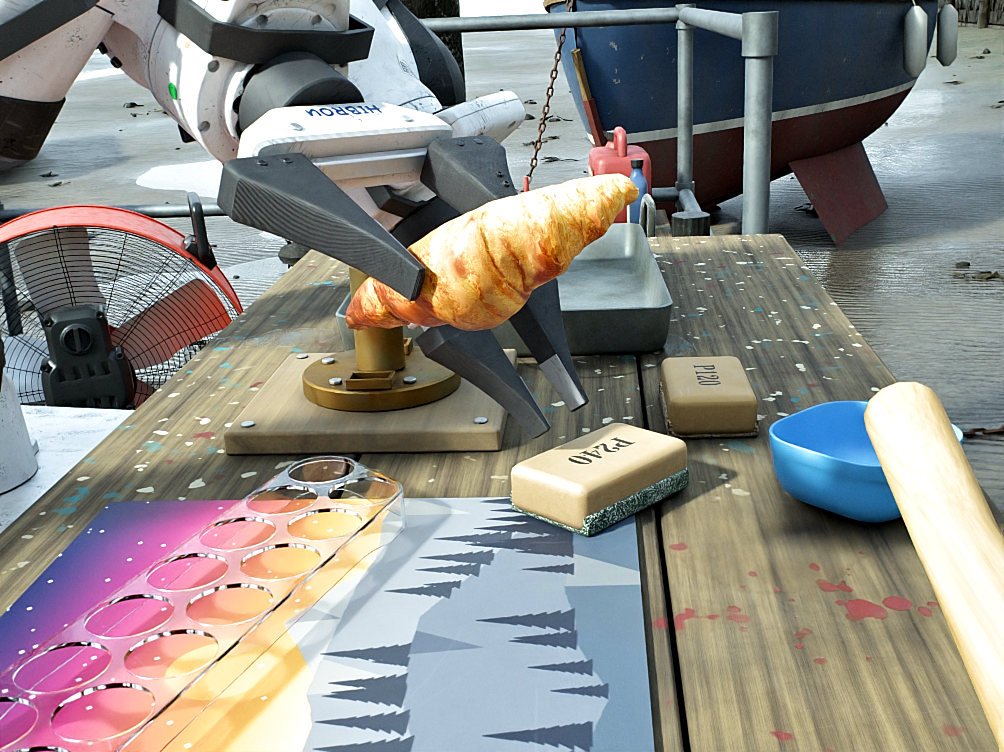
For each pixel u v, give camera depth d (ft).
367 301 1.645
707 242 4.910
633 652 1.864
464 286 1.547
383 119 1.827
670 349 3.470
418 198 2.339
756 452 2.673
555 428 2.879
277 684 1.821
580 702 1.739
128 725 1.733
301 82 1.783
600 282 4.257
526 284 1.596
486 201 1.778
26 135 1.856
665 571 2.233
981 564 1.484
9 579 2.230
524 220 1.532
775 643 1.894
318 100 1.808
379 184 1.857
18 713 1.776
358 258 1.590
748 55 5.897
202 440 2.907
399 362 3.004
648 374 3.252
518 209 1.533
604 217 1.548
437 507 2.431
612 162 9.948
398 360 3.001
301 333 3.820
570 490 2.251
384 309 1.643
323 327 3.880
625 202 1.567
